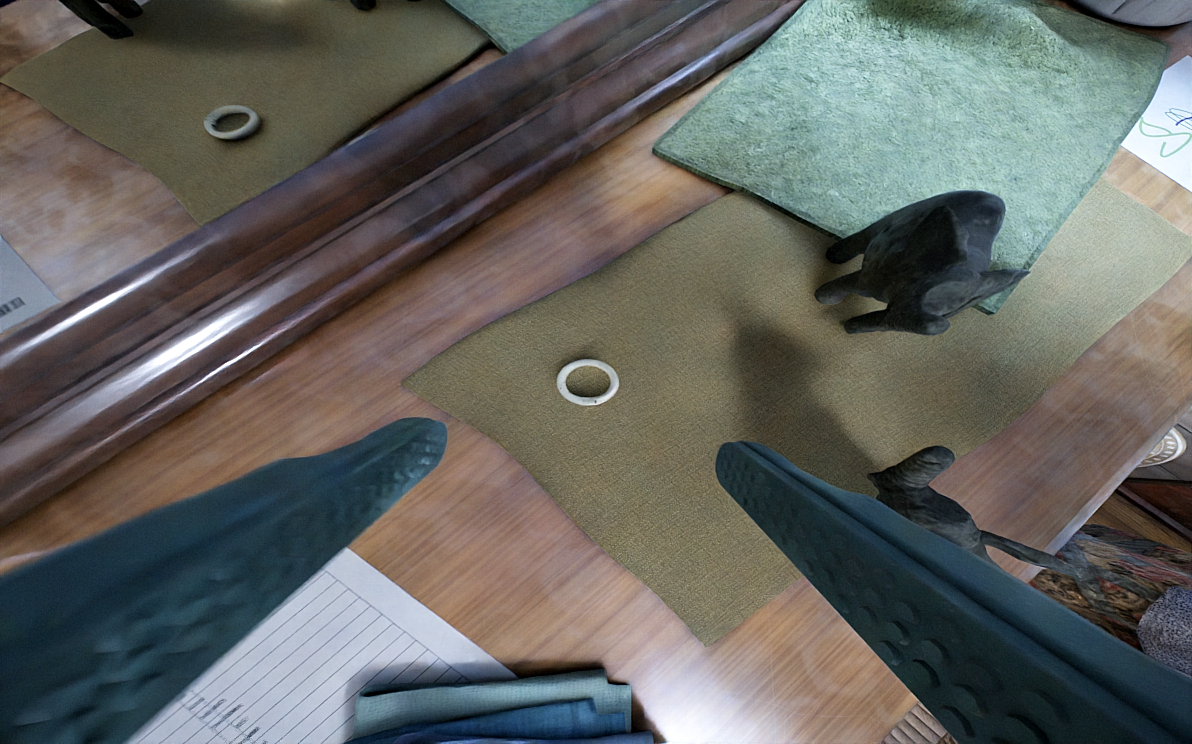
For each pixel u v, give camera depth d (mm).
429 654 177
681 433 200
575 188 227
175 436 191
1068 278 227
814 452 201
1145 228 233
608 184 228
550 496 190
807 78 244
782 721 178
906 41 253
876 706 181
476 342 203
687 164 228
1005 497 202
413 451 79
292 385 198
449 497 191
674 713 177
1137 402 215
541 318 207
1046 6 264
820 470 199
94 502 184
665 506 192
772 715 178
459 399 197
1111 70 255
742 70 243
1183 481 756
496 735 163
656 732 175
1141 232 233
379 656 176
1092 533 897
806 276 219
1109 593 630
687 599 183
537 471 192
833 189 227
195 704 170
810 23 246
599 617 183
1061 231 233
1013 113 241
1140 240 232
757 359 209
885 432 204
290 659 174
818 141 232
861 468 199
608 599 185
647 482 194
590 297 211
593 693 171
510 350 203
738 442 99
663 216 226
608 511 189
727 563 188
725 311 213
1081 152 237
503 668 177
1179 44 268
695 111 236
